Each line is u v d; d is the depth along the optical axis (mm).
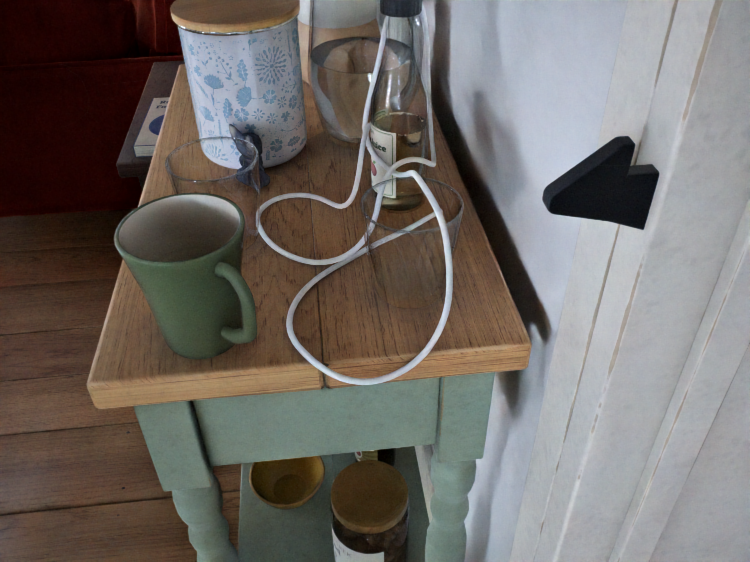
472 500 938
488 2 653
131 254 450
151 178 732
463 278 589
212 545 691
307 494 1052
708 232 349
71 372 1612
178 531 1284
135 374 507
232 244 460
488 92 680
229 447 605
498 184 672
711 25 281
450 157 756
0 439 1460
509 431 711
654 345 399
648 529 508
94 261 1951
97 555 1250
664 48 320
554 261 531
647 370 412
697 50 291
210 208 511
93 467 1400
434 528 741
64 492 1355
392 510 852
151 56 1782
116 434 1466
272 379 518
